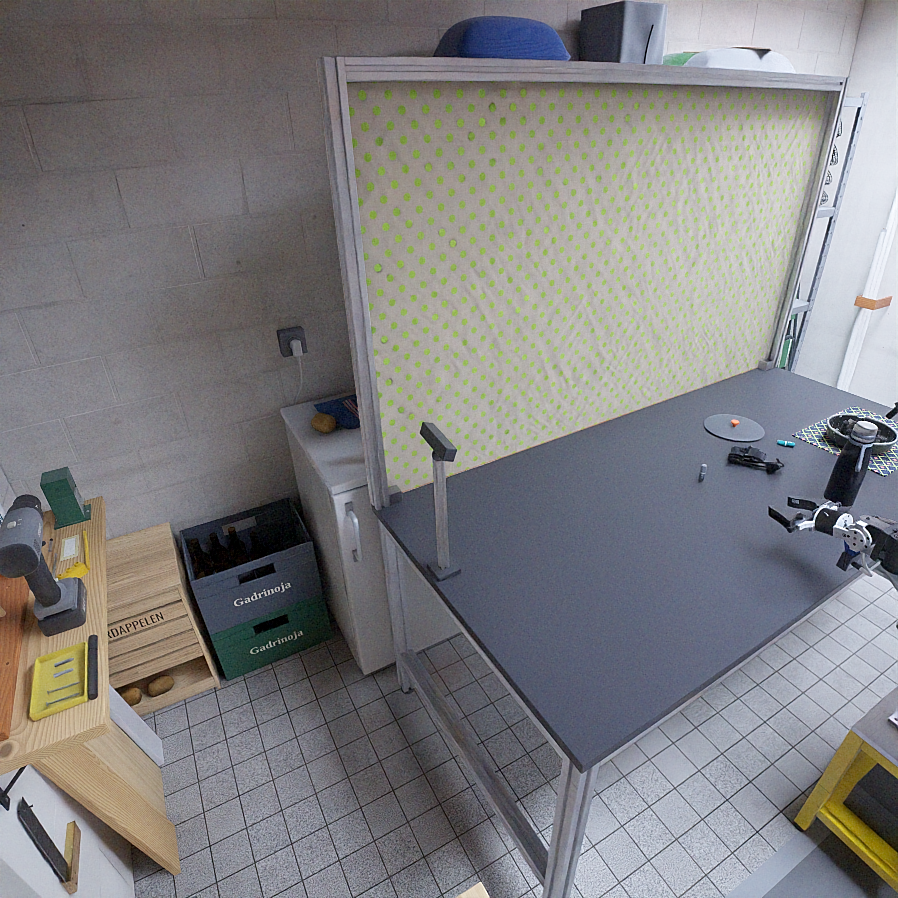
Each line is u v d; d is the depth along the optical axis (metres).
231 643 1.909
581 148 1.391
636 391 1.921
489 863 1.458
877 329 2.855
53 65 1.296
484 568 1.306
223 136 1.539
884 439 1.687
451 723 1.593
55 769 1.125
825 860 1.412
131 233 1.535
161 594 1.680
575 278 1.565
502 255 1.411
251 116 1.550
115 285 1.571
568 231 1.482
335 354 1.997
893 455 1.650
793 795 1.566
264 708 1.886
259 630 2.053
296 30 1.507
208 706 1.896
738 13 2.169
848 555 1.159
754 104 1.625
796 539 1.348
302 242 1.771
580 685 1.026
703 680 1.022
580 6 1.856
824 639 2.039
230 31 1.438
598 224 1.523
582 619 1.162
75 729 0.842
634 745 1.728
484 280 1.416
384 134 1.139
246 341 1.823
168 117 1.457
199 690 1.912
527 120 1.284
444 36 1.610
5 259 1.419
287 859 1.479
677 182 1.603
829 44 2.480
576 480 1.605
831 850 1.431
